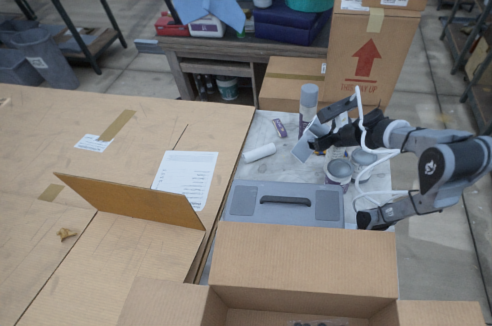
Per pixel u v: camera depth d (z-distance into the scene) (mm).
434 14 3743
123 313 460
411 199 472
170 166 924
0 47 2863
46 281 650
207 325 521
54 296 629
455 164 361
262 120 1094
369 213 610
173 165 927
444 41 3323
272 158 978
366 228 645
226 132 1019
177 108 1099
